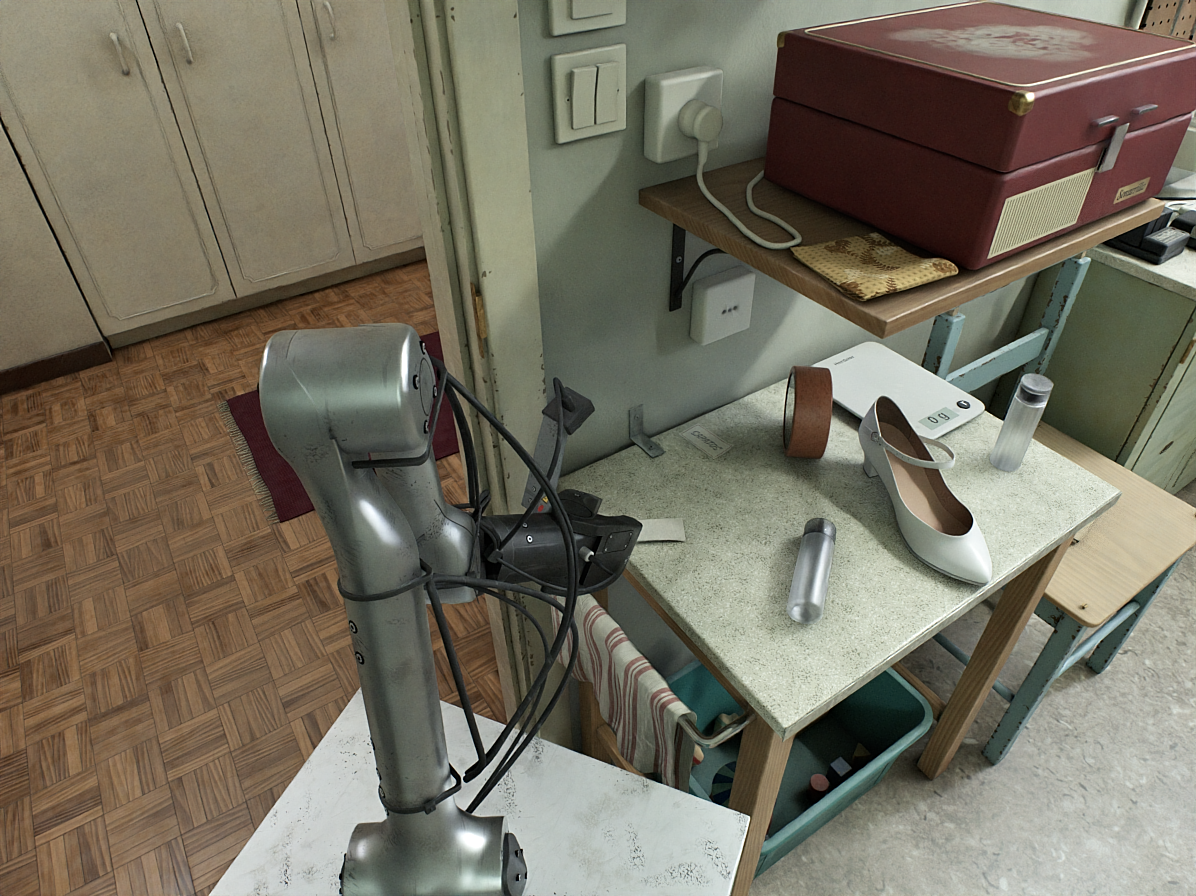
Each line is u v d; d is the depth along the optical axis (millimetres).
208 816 1410
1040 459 1020
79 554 1928
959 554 851
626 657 849
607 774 691
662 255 923
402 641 436
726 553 902
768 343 1131
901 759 1474
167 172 2438
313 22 2438
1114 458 1490
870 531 925
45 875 1326
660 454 1040
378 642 432
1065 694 1571
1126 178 736
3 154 2160
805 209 799
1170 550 1271
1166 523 1319
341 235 2870
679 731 848
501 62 678
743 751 853
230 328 2778
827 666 781
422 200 827
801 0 833
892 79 664
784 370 1190
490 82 682
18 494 2107
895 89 665
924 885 1296
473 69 667
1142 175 752
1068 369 1505
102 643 1715
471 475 558
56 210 2322
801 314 1138
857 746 1440
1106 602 1191
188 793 1444
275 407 367
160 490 2110
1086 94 617
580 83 724
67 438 2299
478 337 835
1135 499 1367
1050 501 958
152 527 1999
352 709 746
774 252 722
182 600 1809
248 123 2493
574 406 718
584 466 1052
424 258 3177
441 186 753
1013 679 1603
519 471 970
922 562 885
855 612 832
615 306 926
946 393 1107
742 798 903
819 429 958
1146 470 1592
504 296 815
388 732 457
